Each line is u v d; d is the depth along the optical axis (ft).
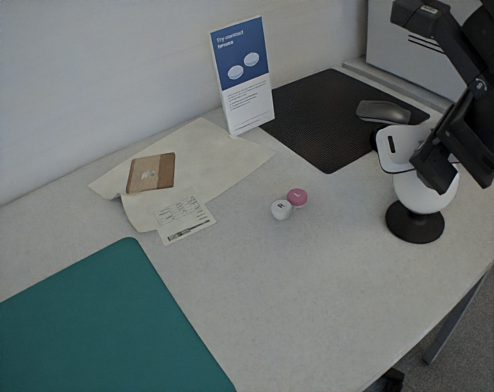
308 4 2.691
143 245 1.756
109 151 2.421
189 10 2.223
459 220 1.669
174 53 2.327
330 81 2.831
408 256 1.555
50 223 1.932
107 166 2.280
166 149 2.345
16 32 1.703
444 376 3.223
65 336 1.388
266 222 1.797
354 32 3.105
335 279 1.514
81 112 2.173
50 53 1.879
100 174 2.224
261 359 1.285
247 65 2.141
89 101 2.168
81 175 2.239
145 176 2.107
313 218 1.787
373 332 1.313
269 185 1.996
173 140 2.417
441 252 1.545
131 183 2.098
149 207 1.950
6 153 2.002
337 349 1.281
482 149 0.973
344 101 2.578
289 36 2.756
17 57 1.776
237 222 1.816
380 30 2.787
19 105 1.917
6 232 1.907
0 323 1.436
